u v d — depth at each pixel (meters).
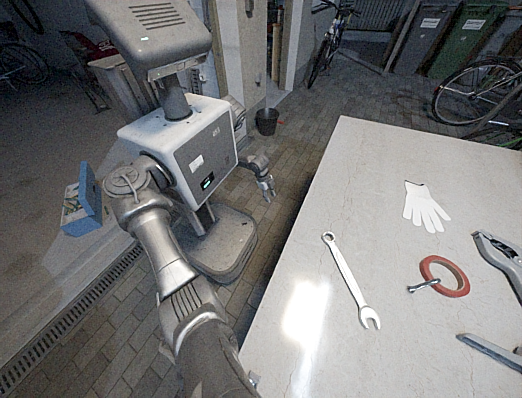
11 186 1.830
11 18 3.701
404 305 0.459
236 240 1.103
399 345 0.409
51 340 1.023
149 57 0.311
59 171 1.961
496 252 0.512
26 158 2.131
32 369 0.939
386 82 3.364
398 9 5.917
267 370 0.389
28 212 1.608
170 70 0.369
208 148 0.545
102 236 1.432
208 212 1.064
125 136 0.455
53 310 1.108
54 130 2.541
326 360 0.397
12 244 1.408
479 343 0.385
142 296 1.147
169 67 0.359
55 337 1.026
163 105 0.466
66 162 2.060
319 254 0.550
